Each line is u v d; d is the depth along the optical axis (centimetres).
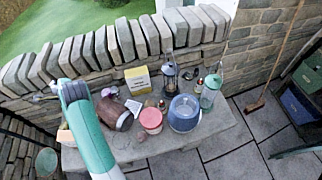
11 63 71.7
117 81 92.8
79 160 64.5
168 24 81.6
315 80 100.1
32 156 90.7
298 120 124.8
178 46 84.3
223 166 121.8
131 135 71.9
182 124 58.1
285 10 76.3
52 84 46.7
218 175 117.3
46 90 78.8
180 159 131.1
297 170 105.6
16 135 62.1
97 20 293.5
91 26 280.6
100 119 74.6
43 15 393.1
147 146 68.0
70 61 70.8
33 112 90.3
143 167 129.2
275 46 110.1
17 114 85.8
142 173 125.6
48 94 80.7
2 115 76.5
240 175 113.5
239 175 113.7
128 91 87.8
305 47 127.1
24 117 93.5
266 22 81.6
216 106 77.4
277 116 142.8
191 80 89.0
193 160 129.2
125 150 67.4
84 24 291.2
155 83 89.8
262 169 112.4
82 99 31.0
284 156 98.3
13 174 71.5
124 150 67.4
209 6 87.7
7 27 393.5
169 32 75.7
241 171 115.6
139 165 130.4
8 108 79.0
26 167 81.9
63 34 279.6
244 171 115.0
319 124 122.8
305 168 105.5
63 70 71.8
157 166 128.8
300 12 80.7
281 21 85.3
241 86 156.8
